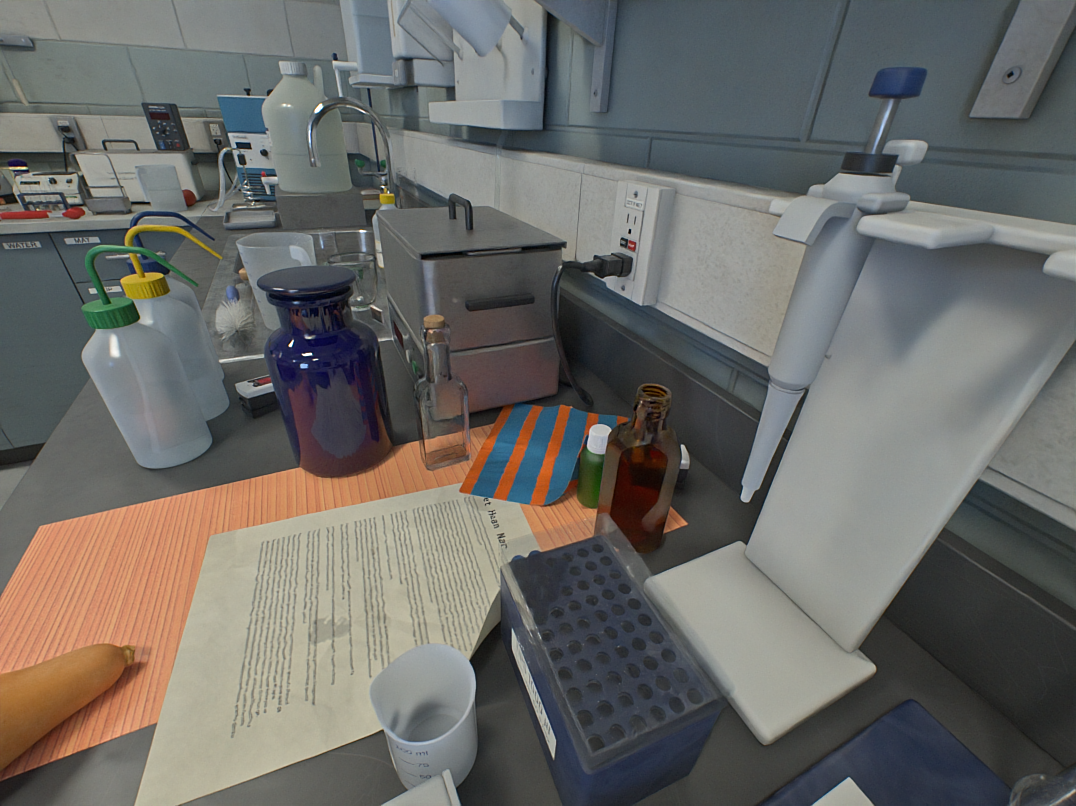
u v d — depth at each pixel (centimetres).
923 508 26.7
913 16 30.0
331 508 45.6
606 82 57.7
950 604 32.8
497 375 57.7
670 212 46.0
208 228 148.2
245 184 186.8
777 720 29.4
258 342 78.4
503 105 68.3
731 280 41.2
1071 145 25.0
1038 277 20.5
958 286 23.2
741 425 46.9
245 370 69.1
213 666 32.3
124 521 43.3
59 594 36.7
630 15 52.6
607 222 56.1
